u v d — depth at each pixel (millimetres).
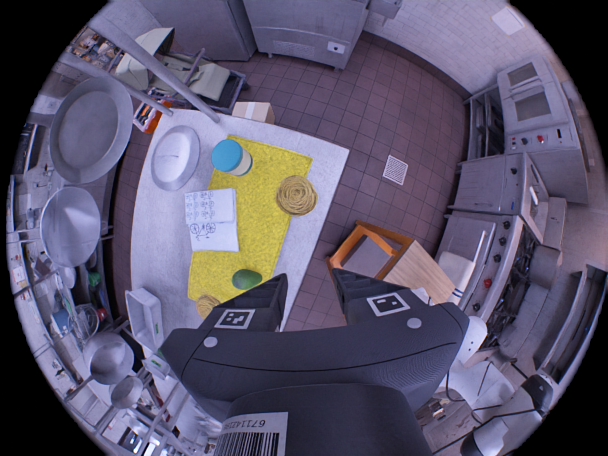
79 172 177
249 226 556
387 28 915
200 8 435
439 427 788
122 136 272
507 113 633
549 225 555
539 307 500
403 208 1483
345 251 1371
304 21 696
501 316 738
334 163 538
